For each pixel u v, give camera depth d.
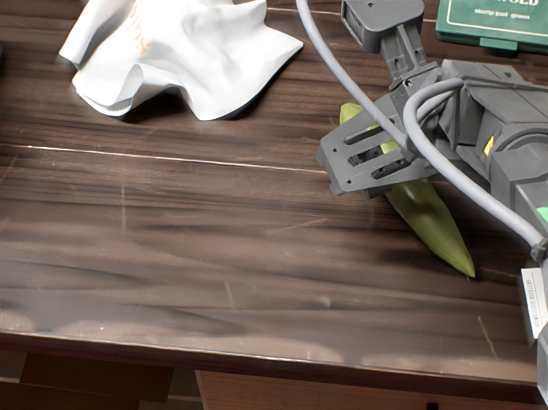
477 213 0.877
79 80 0.930
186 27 0.902
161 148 0.916
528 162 0.563
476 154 0.636
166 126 0.926
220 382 0.959
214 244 0.870
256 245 0.868
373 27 0.742
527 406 0.922
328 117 0.926
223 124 0.926
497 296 0.840
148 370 1.093
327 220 0.877
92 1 0.904
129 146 0.918
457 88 0.616
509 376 0.808
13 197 0.896
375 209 0.881
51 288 0.855
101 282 0.856
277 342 0.827
